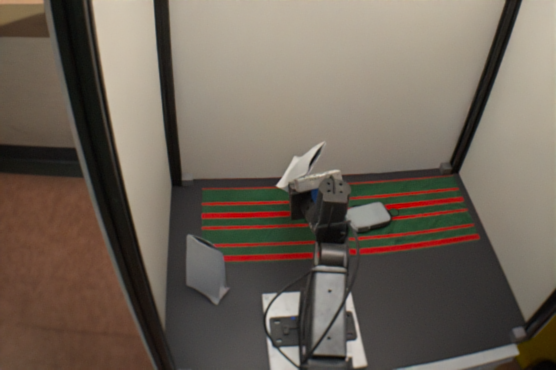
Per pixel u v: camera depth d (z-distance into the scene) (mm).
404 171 1467
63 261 1826
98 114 451
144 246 817
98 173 495
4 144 2190
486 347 984
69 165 2282
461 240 1257
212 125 1264
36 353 1454
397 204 1354
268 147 1333
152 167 978
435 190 1409
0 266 1730
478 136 1366
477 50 1258
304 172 1043
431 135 1403
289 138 1325
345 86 1256
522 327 1002
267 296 1061
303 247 1207
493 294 1112
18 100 2063
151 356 761
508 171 1198
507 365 1613
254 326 1005
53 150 2248
